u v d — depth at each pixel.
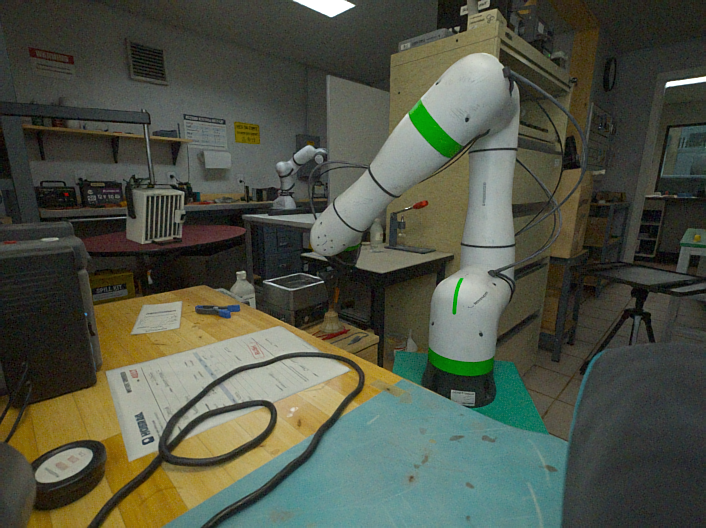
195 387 0.470
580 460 0.145
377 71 4.405
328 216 0.824
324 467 0.335
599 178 3.911
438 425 0.394
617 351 0.184
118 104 2.960
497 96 0.604
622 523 0.082
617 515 0.084
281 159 4.141
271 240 3.506
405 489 0.311
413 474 0.327
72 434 0.381
